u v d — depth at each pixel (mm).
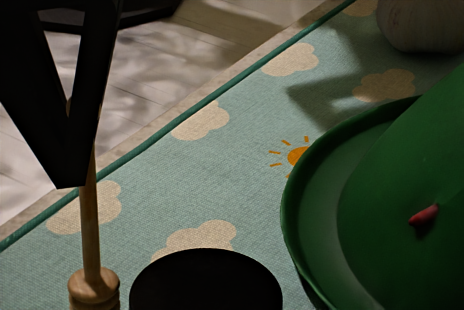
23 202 759
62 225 498
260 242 489
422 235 436
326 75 619
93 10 336
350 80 615
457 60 638
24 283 464
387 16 627
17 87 353
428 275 430
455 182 424
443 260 426
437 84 476
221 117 579
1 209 752
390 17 623
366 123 559
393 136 476
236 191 522
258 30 983
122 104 871
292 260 460
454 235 422
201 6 1022
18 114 358
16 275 469
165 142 559
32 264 475
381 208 457
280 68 626
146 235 492
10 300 455
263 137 562
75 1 335
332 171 528
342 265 471
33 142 368
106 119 852
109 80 903
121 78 906
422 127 454
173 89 893
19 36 387
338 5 701
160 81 903
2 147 817
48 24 972
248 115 581
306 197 512
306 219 498
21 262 476
